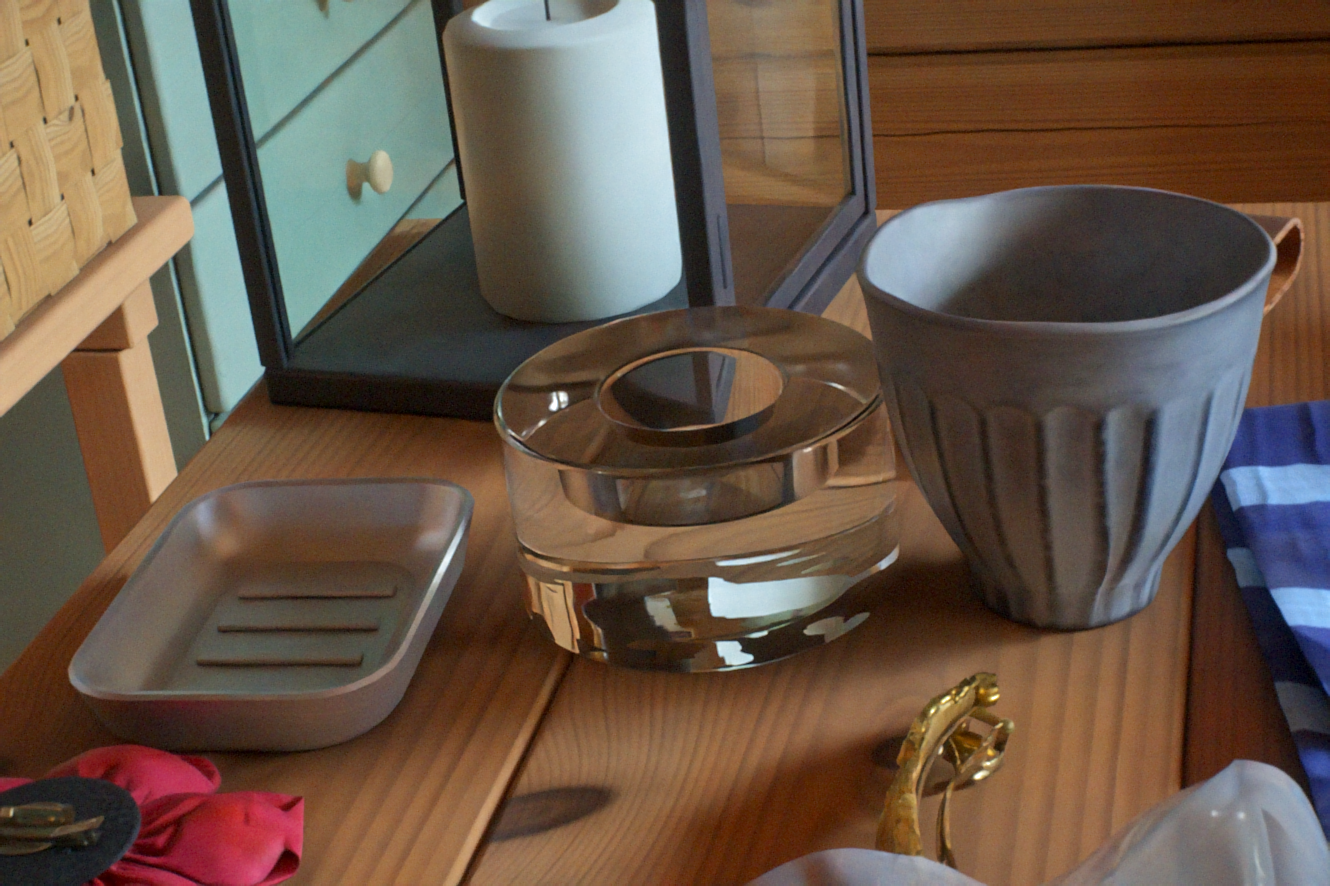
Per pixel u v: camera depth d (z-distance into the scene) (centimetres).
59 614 57.1
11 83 131.4
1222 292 50.8
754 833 45.9
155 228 146.1
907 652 51.3
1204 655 49.9
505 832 46.9
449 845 46.7
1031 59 197.7
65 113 137.2
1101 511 48.4
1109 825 44.9
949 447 48.8
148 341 158.4
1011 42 197.1
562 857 45.9
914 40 198.9
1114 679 49.5
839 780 47.2
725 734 49.2
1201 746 46.9
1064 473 47.9
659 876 45.0
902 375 48.9
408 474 62.0
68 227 137.9
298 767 49.8
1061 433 47.3
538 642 53.4
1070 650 50.7
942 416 48.4
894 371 49.1
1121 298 53.4
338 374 65.5
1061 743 47.6
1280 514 53.9
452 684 52.2
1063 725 48.1
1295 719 46.4
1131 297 53.2
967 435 48.2
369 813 48.0
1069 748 47.4
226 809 45.6
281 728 49.3
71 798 46.2
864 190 71.6
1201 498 50.0
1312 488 55.0
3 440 165.1
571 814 47.2
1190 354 46.6
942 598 53.2
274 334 65.7
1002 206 53.3
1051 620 51.3
